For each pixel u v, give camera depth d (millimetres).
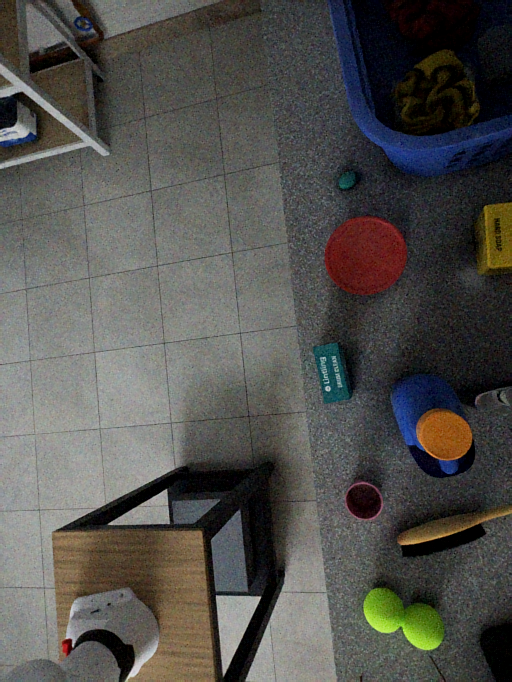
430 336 771
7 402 2070
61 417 1993
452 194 776
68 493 1962
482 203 763
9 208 2131
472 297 758
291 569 1701
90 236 2009
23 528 2009
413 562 757
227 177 1859
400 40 809
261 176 1822
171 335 1882
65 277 2030
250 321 1798
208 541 1025
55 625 1940
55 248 2053
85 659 842
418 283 781
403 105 738
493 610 723
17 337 2077
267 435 1754
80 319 1997
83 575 1066
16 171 2133
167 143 1939
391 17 789
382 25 819
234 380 1801
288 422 1736
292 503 1714
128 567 1038
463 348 757
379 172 809
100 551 1058
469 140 549
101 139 2024
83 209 2027
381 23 820
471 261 762
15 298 2092
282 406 1746
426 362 770
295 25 865
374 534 775
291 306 1760
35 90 1559
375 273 729
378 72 816
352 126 826
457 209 772
